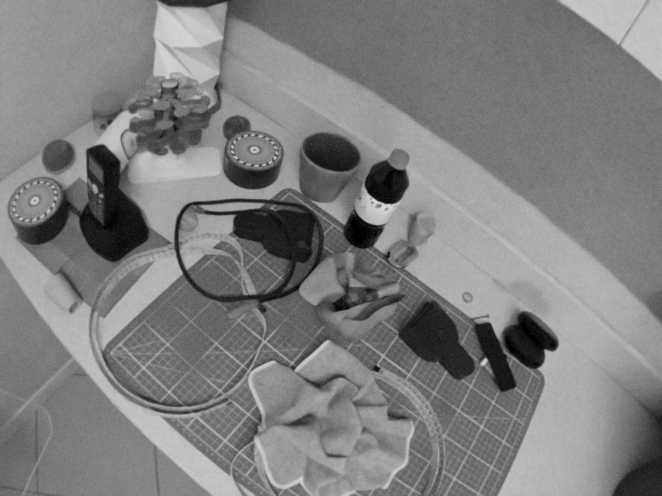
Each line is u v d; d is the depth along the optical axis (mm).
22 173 657
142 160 708
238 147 756
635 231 572
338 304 631
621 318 677
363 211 680
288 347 623
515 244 744
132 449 1224
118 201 613
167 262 648
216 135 828
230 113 875
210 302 629
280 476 510
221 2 634
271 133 869
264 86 841
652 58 201
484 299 770
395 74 680
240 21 787
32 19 488
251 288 644
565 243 675
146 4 686
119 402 510
